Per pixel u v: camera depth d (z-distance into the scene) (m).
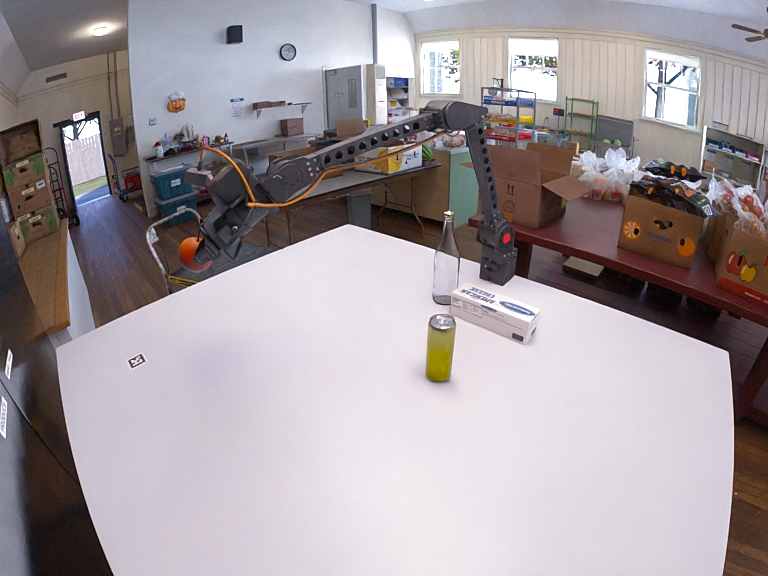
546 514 0.436
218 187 0.578
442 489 0.501
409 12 7.123
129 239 4.134
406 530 0.440
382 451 0.575
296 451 0.572
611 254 1.439
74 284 1.869
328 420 0.638
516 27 6.044
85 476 0.450
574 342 0.808
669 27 3.888
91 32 4.150
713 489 0.380
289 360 0.792
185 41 4.323
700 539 0.312
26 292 0.825
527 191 1.661
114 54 6.031
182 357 0.789
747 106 3.527
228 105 5.328
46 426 0.564
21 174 1.811
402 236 3.763
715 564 0.264
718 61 3.592
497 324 0.848
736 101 3.655
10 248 0.745
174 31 4.115
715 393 0.575
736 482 0.968
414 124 0.774
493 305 0.852
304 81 6.208
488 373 0.738
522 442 0.570
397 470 0.539
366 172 3.081
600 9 4.535
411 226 4.027
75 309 1.523
